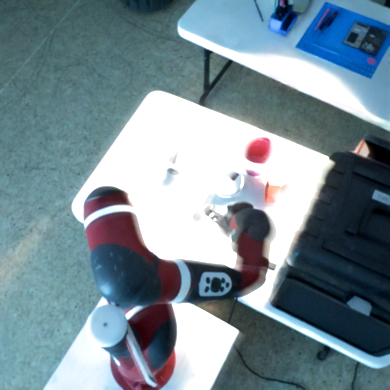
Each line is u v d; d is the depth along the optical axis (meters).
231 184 1.597
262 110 2.561
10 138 2.512
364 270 0.974
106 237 0.792
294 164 1.683
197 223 1.584
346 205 1.042
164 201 1.626
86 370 1.412
